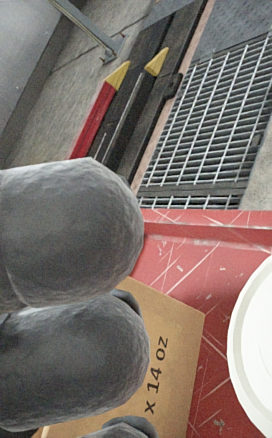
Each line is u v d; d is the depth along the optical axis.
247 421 0.234
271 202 1.293
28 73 3.982
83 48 3.551
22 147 3.633
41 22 4.035
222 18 2.011
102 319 0.052
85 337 0.050
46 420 0.052
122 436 0.057
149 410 0.244
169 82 2.052
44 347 0.050
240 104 1.646
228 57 1.852
